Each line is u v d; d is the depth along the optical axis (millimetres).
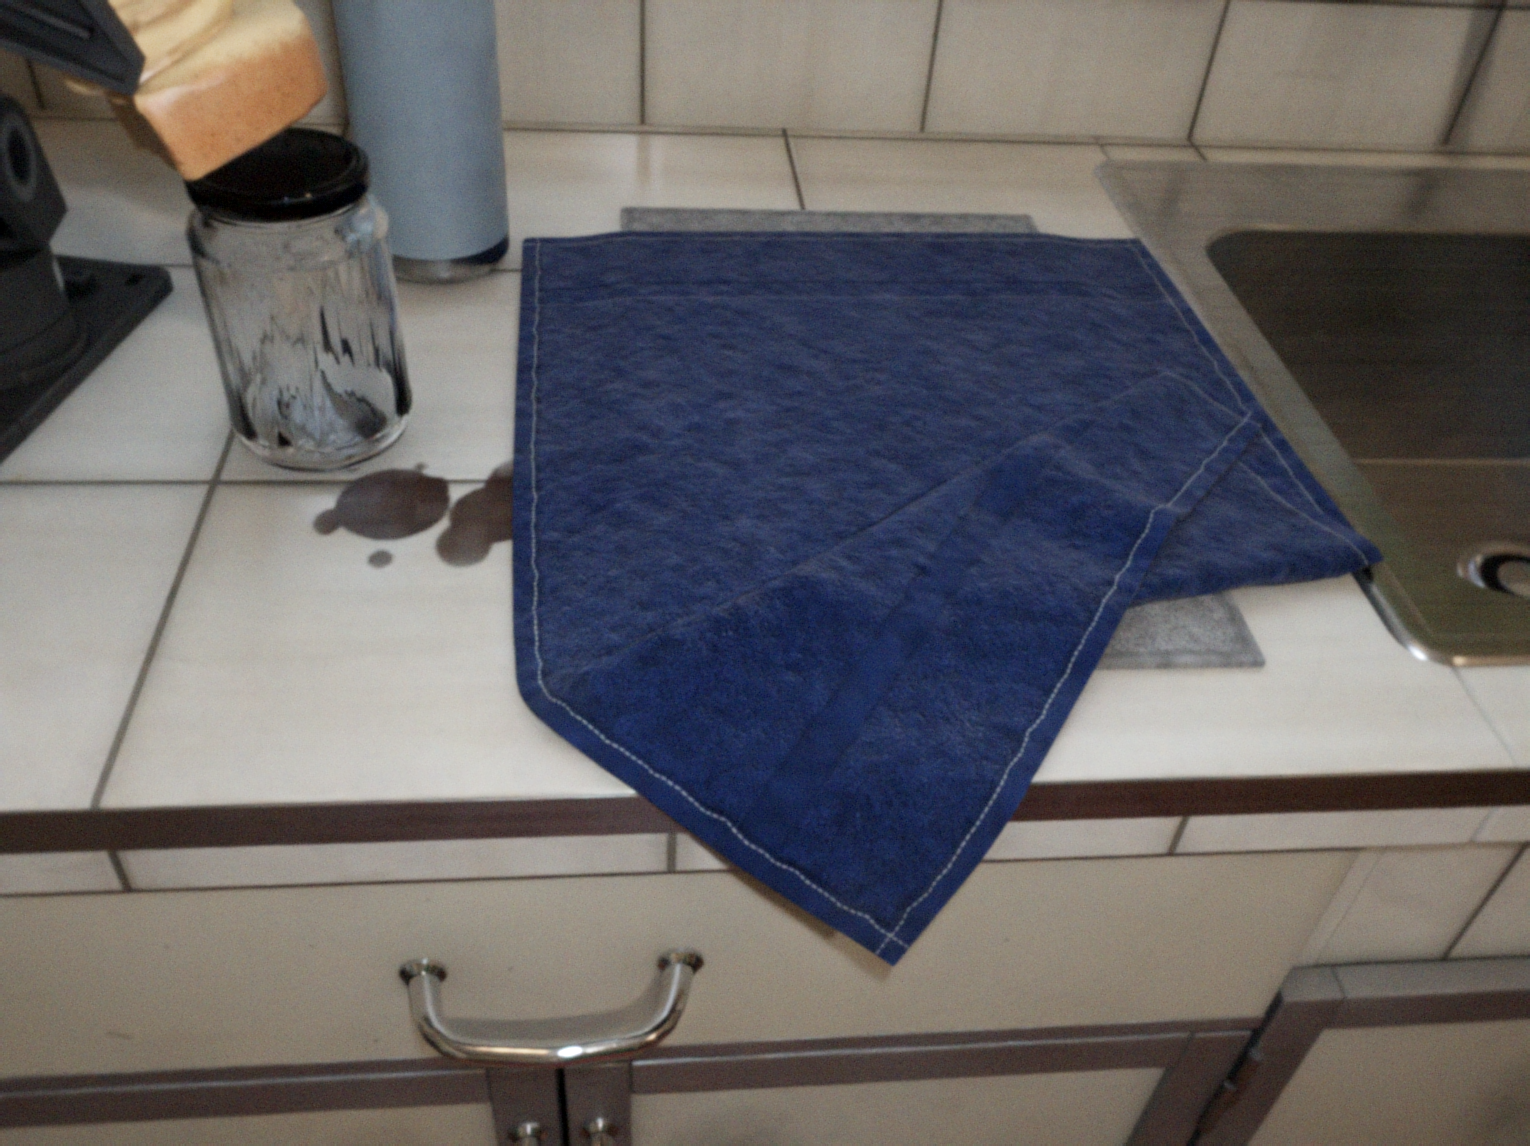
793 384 665
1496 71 945
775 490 597
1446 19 917
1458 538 913
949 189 869
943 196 860
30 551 546
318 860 479
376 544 563
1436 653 549
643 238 773
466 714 493
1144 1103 715
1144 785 490
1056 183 887
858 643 510
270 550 556
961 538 558
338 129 880
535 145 880
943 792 476
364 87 657
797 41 888
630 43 879
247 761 470
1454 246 873
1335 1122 752
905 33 890
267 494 584
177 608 526
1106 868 551
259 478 593
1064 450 608
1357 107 954
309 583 542
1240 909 581
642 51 883
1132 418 638
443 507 584
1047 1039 649
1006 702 507
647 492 590
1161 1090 695
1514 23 923
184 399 635
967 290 751
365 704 494
